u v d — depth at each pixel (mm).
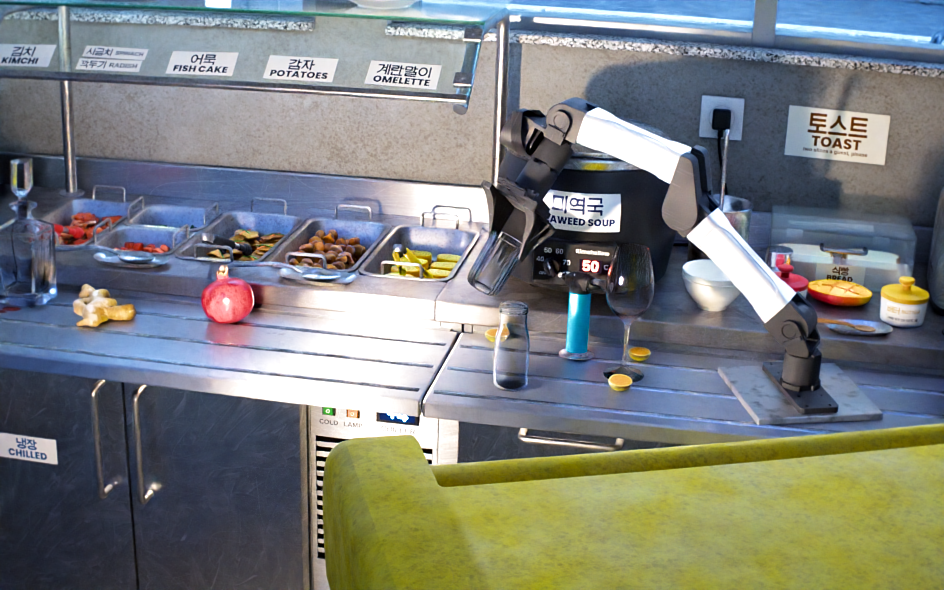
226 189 3207
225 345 2543
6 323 2609
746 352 2575
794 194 2995
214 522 2851
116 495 2877
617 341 2615
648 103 2993
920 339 2530
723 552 987
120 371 2443
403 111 3100
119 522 2898
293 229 3016
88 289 2694
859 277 2751
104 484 2874
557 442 2629
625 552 985
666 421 2299
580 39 2957
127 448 2843
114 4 2758
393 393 2372
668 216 2366
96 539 2924
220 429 2777
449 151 3110
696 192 2336
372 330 2639
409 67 2595
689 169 2325
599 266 2590
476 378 2443
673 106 2984
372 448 1137
